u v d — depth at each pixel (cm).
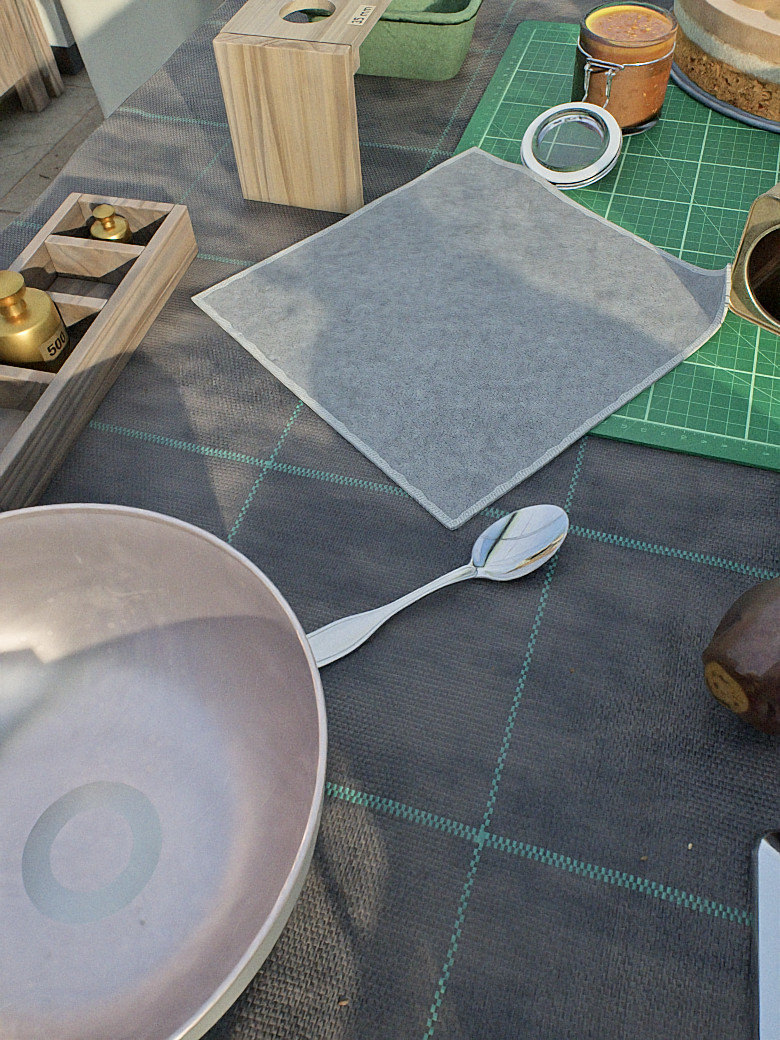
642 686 37.3
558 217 56.8
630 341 49.4
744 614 33.4
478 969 31.1
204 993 29.2
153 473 46.0
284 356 50.6
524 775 35.2
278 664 33.4
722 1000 30.1
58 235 53.6
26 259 52.3
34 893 33.3
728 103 63.8
